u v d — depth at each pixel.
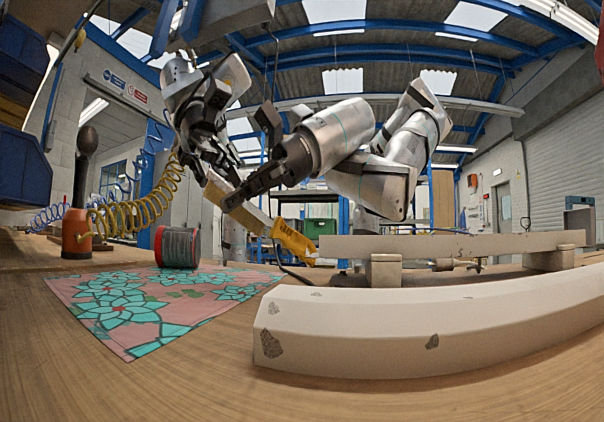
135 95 2.081
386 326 0.119
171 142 2.783
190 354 0.125
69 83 1.167
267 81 5.380
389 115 5.978
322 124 0.389
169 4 0.485
